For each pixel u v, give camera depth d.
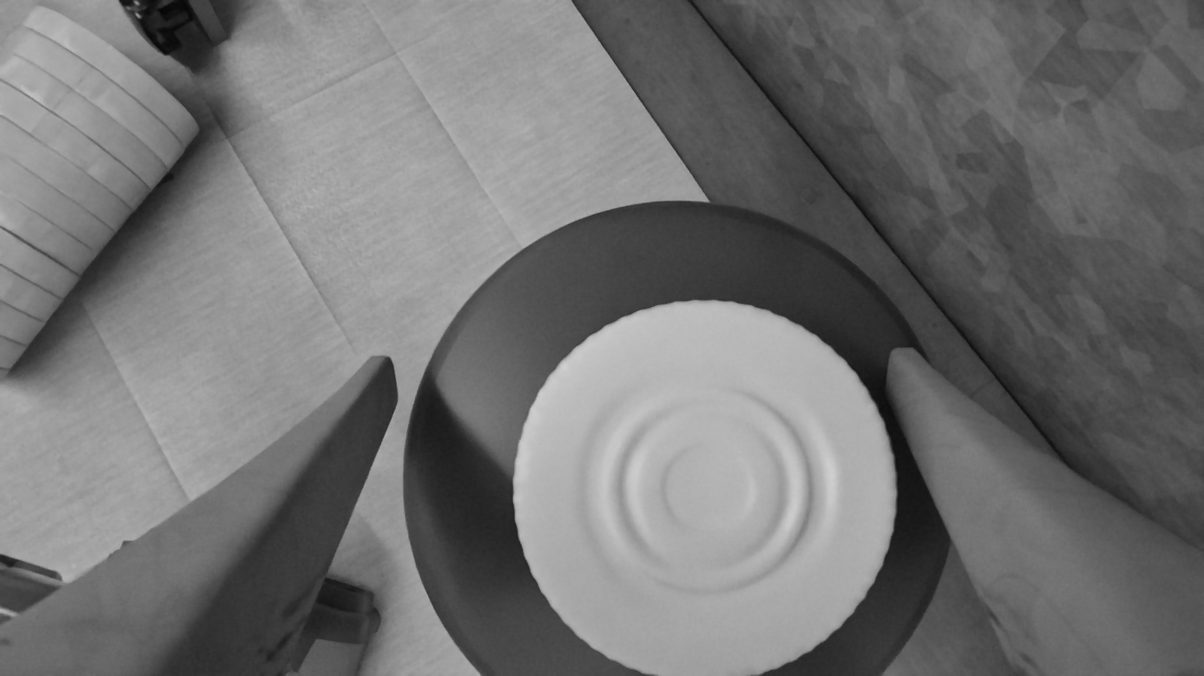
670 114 0.473
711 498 0.114
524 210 0.449
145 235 0.430
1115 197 0.328
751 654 0.112
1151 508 0.419
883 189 0.451
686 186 0.459
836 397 0.115
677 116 0.473
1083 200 0.342
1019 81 0.334
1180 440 0.375
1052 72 0.319
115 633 0.075
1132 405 0.388
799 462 0.114
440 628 0.399
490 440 0.136
